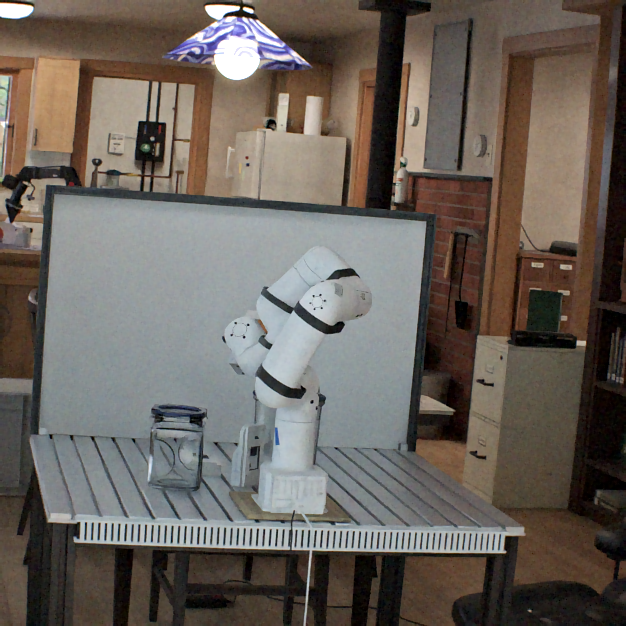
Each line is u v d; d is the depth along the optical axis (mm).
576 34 7065
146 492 3009
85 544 2789
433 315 8825
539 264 8048
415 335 3710
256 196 10590
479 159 8310
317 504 2908
